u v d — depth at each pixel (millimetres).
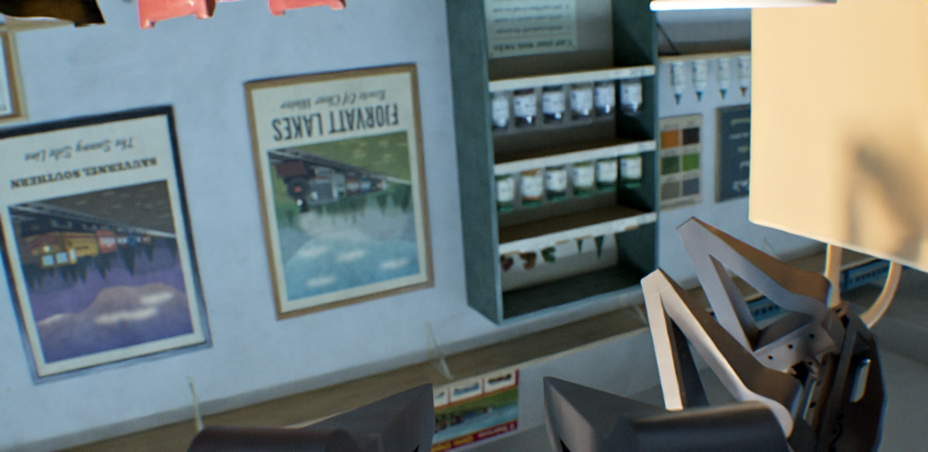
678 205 3039
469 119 2417
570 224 2653
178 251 2246
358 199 2458
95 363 2207
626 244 2880
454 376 2576
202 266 2294
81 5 494
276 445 96
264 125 2274
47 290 2101
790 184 426
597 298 2654
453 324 2725
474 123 2390
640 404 130
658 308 291
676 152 2973
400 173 2500
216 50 2167
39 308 2101
